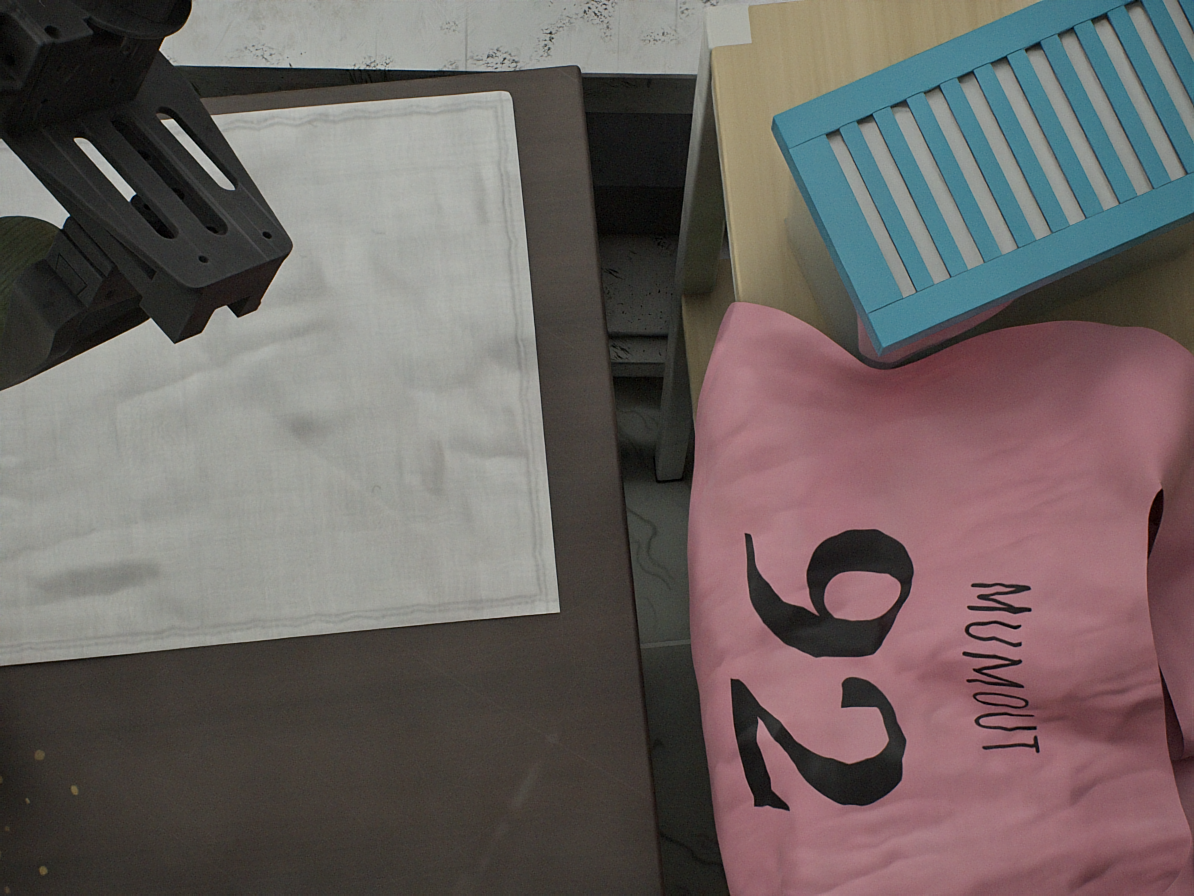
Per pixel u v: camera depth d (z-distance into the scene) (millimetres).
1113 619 825
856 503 891
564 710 978
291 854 967
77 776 973
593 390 1003
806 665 876
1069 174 807
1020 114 817
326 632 983
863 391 884
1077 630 832
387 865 966
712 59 926
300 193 1017
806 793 867
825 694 868
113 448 996
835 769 860
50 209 1015
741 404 899
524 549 990
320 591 986
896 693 862
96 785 972
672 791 1708
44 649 980
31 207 1015
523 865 967
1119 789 855
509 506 993
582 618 985
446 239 1014
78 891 964
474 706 978
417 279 1011
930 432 889
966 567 858
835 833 860
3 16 630
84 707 978
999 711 859
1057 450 861
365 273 1010
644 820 970
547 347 1007
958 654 850
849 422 892
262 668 981
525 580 987
